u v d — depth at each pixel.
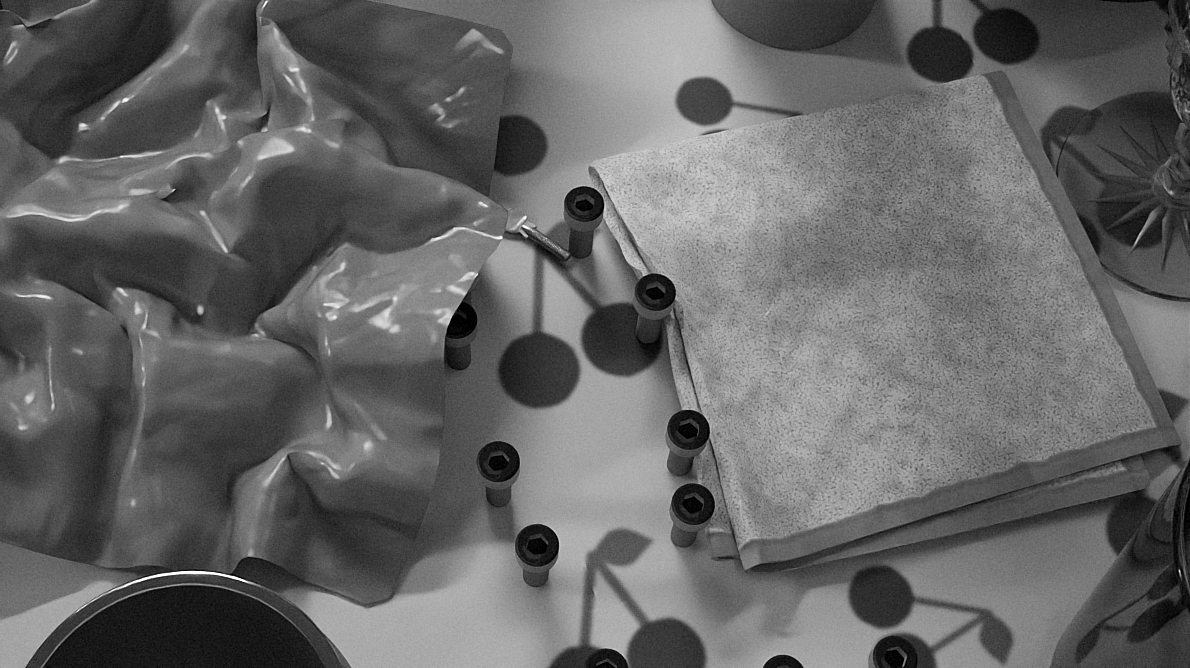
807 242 0.571
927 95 0.596
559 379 0.555
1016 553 0.537
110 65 0.584
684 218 0.573
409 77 0.581
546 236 0.576
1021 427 0.547
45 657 0.417
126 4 0.571
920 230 0.575
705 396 0.532
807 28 0.597
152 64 0.575
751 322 0.558
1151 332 0.571
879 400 0.549
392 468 0.511
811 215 0.576
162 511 0.506
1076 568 0.536
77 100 0.582
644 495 0.540
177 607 0.442
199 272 0.532
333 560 0.523
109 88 0.585
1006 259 0.572
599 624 0.522
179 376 0.513
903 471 0.539
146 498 0.505
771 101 0.602
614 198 0.567
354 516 0.519
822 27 0.598
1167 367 0.566
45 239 0.519
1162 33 0.622
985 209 0.580
